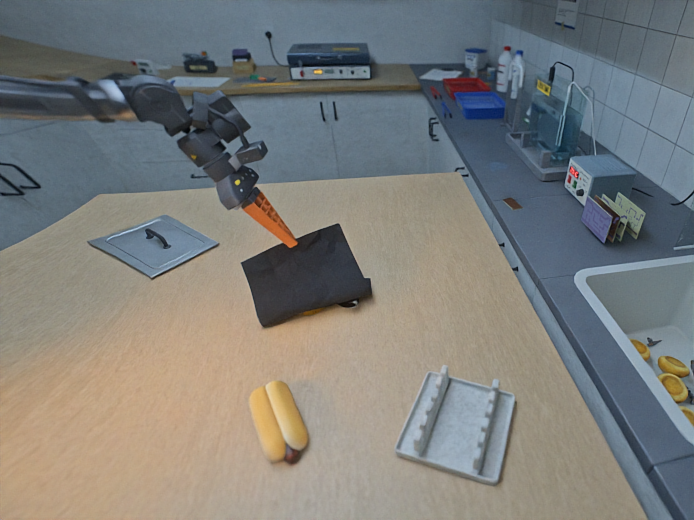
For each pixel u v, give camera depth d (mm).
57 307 828
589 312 845
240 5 2461
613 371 722
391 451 605
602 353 755
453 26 2814
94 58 2435
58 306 830
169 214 1129
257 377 702
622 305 1033
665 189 1341
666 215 1200
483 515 537
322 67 2335
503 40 2660
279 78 2393
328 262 842
